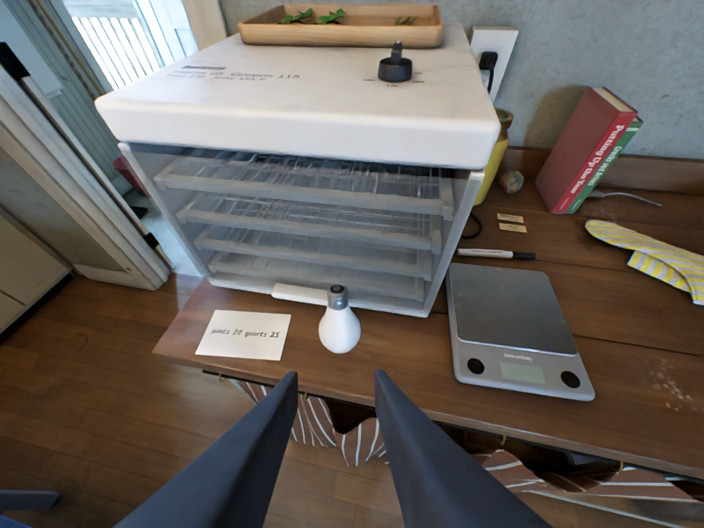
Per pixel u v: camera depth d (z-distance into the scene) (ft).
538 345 1.230
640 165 1.967
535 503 3.174
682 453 1.020
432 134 0.704
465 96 0.781
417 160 0.763
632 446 1.036
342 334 1.140
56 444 3.635
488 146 0.703
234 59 1.082
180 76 0.948
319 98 0.791
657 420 1.090
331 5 1.518
